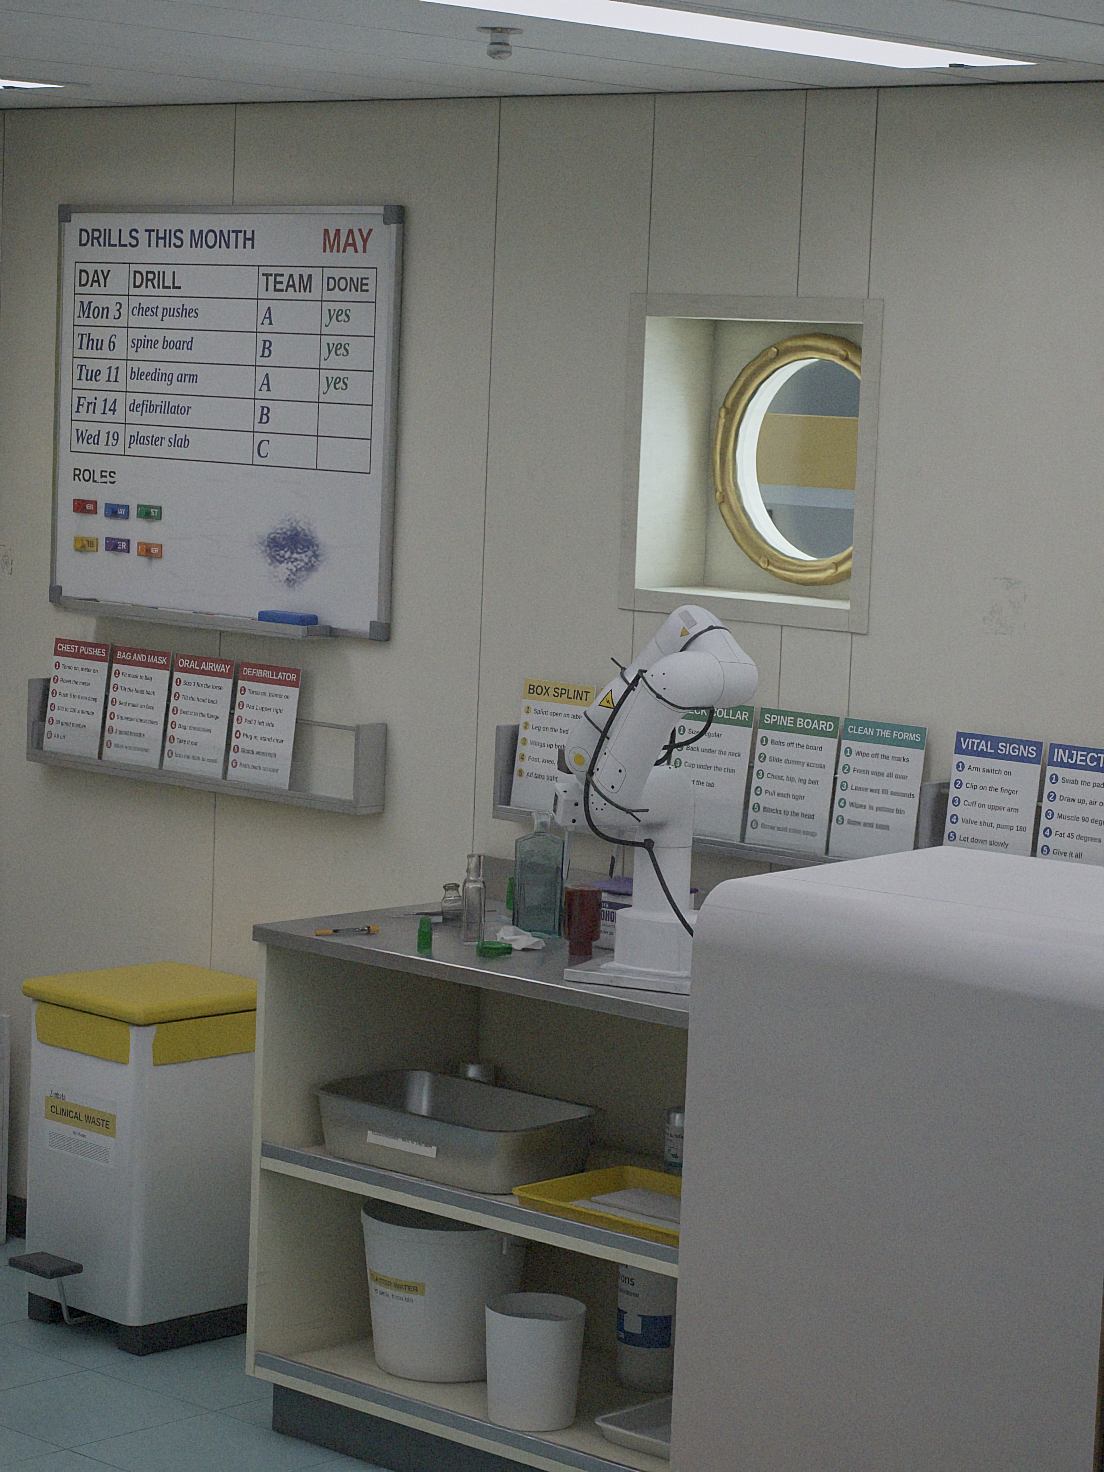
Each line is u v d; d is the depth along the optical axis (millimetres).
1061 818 4932
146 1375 5727
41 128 6364
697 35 4376
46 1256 5886
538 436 5598
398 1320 5368
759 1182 3686
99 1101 5843
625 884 5288
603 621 5527
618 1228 4963
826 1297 3644
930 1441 3577
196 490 6115
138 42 4855
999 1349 3521
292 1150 5347
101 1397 5600
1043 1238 3482
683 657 4831
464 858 5754
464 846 5753
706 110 5336
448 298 5713
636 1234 4942
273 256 5957
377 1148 5332
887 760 5135
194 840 6189
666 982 4921
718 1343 3731
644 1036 5488
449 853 5776
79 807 6391
